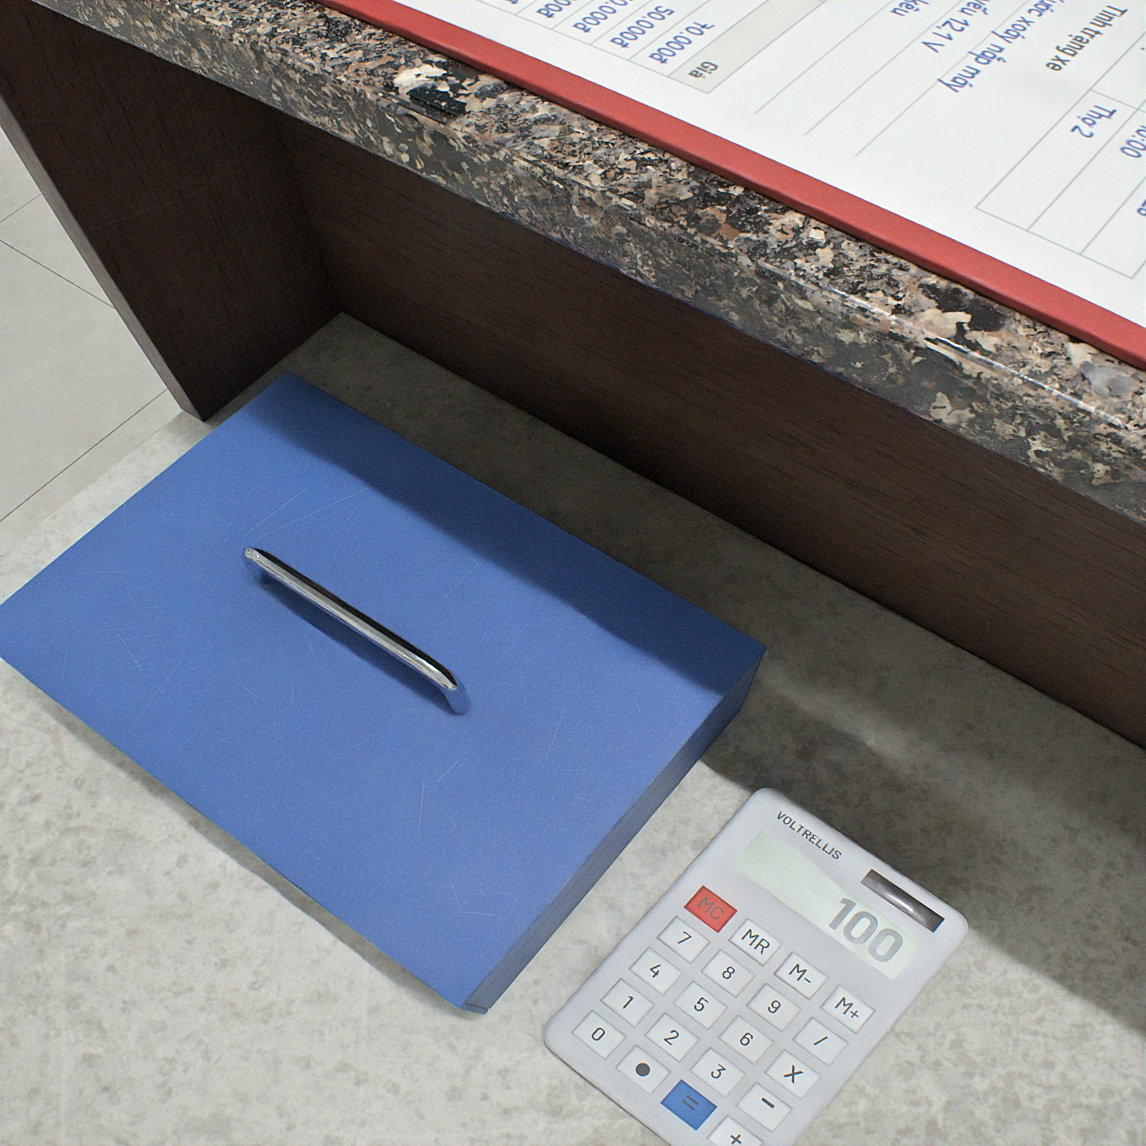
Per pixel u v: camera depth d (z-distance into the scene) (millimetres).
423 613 425
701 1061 406
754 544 533
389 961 443
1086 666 453
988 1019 424
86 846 470
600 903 451
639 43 238
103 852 468
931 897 430
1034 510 391
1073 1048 417
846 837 443
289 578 397
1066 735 480
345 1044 428
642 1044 412
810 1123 397
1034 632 456
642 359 466
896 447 409
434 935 365
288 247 546
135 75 412
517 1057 423
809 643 506
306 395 480
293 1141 410
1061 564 407
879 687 494
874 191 214
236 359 568
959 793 469
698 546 533
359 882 375
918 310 203
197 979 441
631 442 534
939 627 501
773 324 222
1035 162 216
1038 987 429
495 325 521
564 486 553
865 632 508
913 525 445
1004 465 381
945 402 210
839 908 430
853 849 440
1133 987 427
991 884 450
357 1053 426
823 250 211
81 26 380
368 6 249
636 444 533
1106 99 225
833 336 214
